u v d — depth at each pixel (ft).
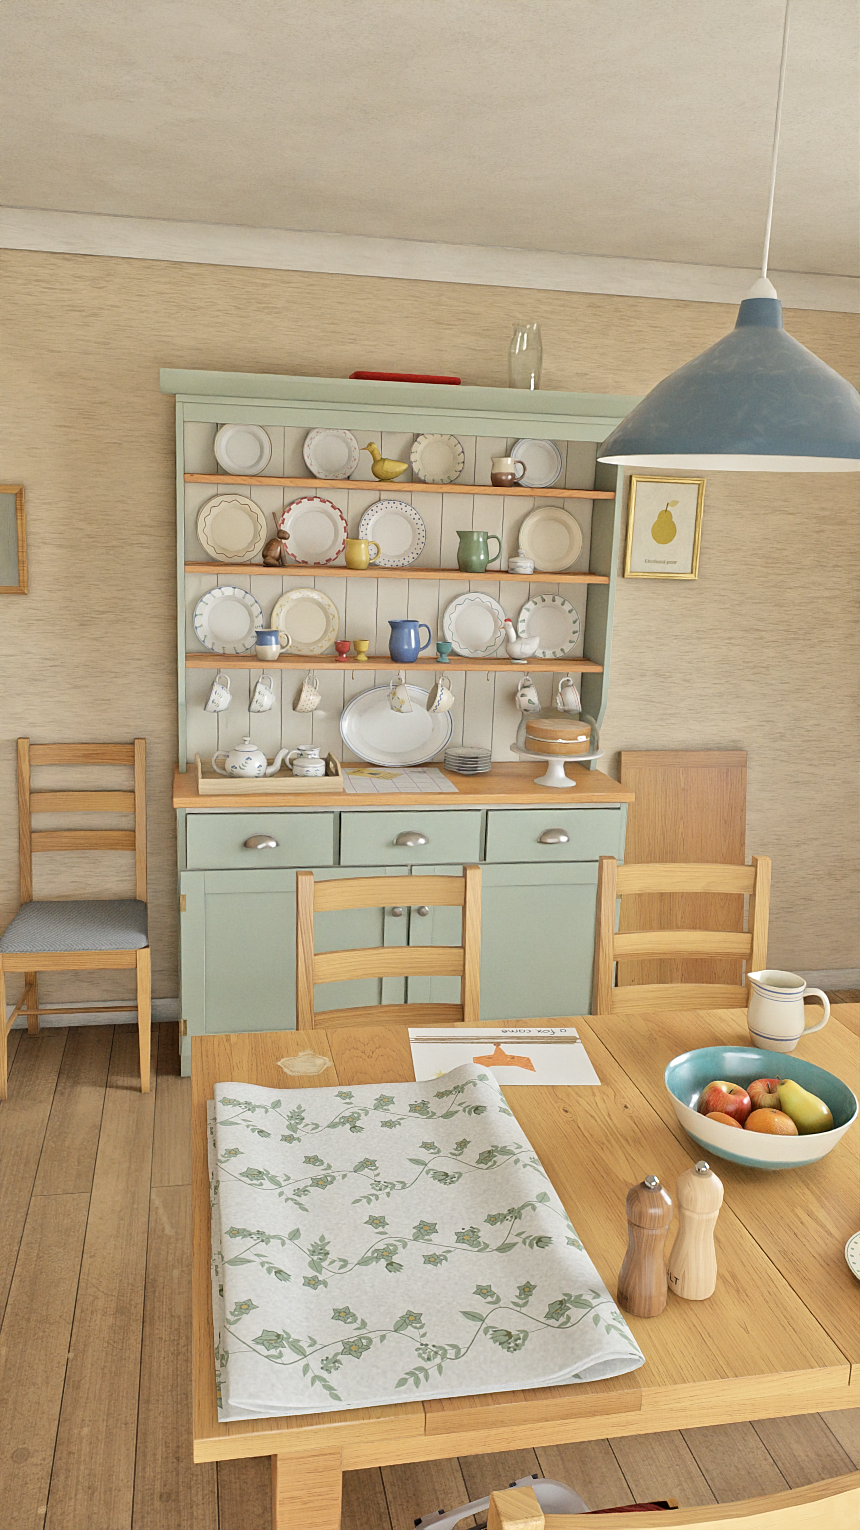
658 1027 6.831
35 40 6.517
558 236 10.569
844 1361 4.138
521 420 10.987
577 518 11.953
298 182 9.139
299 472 11.328
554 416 11.024
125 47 6.570
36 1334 7.644
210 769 11.304
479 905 7.702
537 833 11.097
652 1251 4.292
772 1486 6.644
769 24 5.965
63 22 6.259
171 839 11.990
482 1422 3.877
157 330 10.903
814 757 13.188
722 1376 4.043
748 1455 6.860
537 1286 4.377
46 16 6.190
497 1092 5.763
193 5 5.988
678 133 7.674
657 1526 2.766
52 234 10.515
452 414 10.840
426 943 11.122
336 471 11.302
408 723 12.017
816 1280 4.579
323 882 7.490
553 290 11.510
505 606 12.012
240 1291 4.243
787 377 4.405
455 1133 5.479
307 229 10.649
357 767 11.844
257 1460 6.695
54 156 8.687
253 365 11.132
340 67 6.749
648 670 12.575
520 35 6.212
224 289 10.935
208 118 7.715
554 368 11.679
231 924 10.739
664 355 11.861
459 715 12.175
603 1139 5.568
